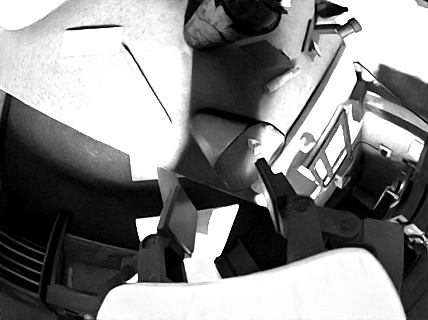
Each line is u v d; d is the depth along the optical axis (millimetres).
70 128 804
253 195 444
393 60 183
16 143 573
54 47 106
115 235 1411
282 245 1885
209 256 469
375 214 1048
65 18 88
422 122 173
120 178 1159
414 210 152
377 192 1030
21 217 772
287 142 371
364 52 266
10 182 617
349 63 318
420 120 180
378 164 720
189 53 206
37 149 712
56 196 940
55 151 806
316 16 227
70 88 154
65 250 945
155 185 1329
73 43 117
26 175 713
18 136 568
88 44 131
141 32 160
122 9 127
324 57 302
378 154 648
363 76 358
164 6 148
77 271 1040
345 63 311
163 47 186
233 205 530
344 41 298
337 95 360
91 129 200
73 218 1105
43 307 350
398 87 236
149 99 219
